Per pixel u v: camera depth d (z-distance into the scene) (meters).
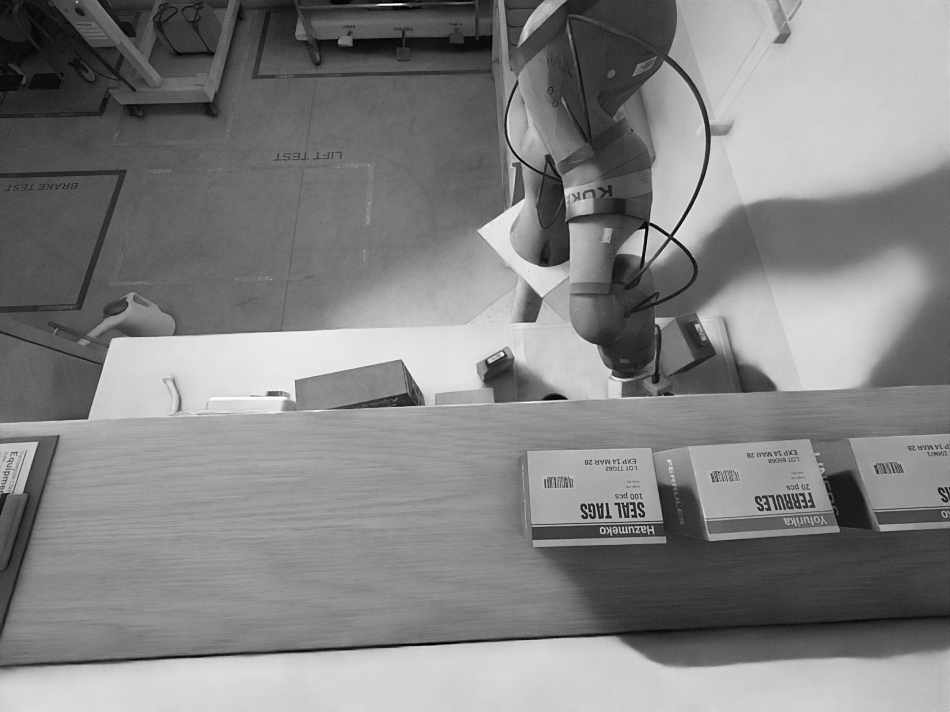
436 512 0.465
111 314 1.811
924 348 0.635
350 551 0.451
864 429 0.500
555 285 1.240
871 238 0.712
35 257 2.223
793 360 0.897
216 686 0.351
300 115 2.595
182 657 0.420
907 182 0.650
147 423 0.498
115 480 0.475
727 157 1.098
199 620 0.427
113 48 2.800
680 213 1.355
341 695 0.326
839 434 0.498
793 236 0.884
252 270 2.202
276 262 2.220
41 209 2.333
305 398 0.728
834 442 0.413
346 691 0.332
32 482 0.471
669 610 0.433
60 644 0.419
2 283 2.166
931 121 0.613
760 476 0.385
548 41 0.509
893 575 0.445
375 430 0.497
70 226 2.294
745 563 0.449
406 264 2.220
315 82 2.697
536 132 0.907
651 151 1.518
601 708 0.290
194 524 0.459
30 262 2.212
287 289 2.163
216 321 2.097
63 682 0.373
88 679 0.377
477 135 2.545
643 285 0.637
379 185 2.405
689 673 0.336
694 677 0.329
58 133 2.531
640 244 1.686
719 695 0.300
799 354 0.880
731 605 0.435
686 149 1.303
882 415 0.506
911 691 0.294
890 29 0.667
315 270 2.204
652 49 0.460
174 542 0.453
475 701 0.307
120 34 2.087
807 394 0.515
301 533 0.457
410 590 0.438
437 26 2.558
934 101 0.608
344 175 2.430
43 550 0.449
